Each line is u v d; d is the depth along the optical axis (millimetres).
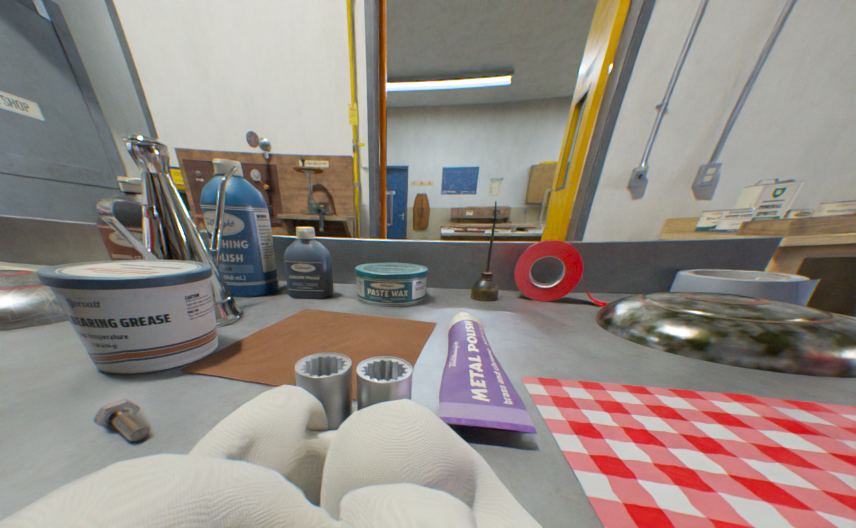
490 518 139
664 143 2092
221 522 84
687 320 340
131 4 2213
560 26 4686
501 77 5792
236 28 2164
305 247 499
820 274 2263
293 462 131
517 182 7791
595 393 256
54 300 396
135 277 249
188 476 87
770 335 310
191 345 292
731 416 236
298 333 368
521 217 8044
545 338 371
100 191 3361
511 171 7727
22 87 2893
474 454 152
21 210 2842
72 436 206
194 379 269
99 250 686
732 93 1998
